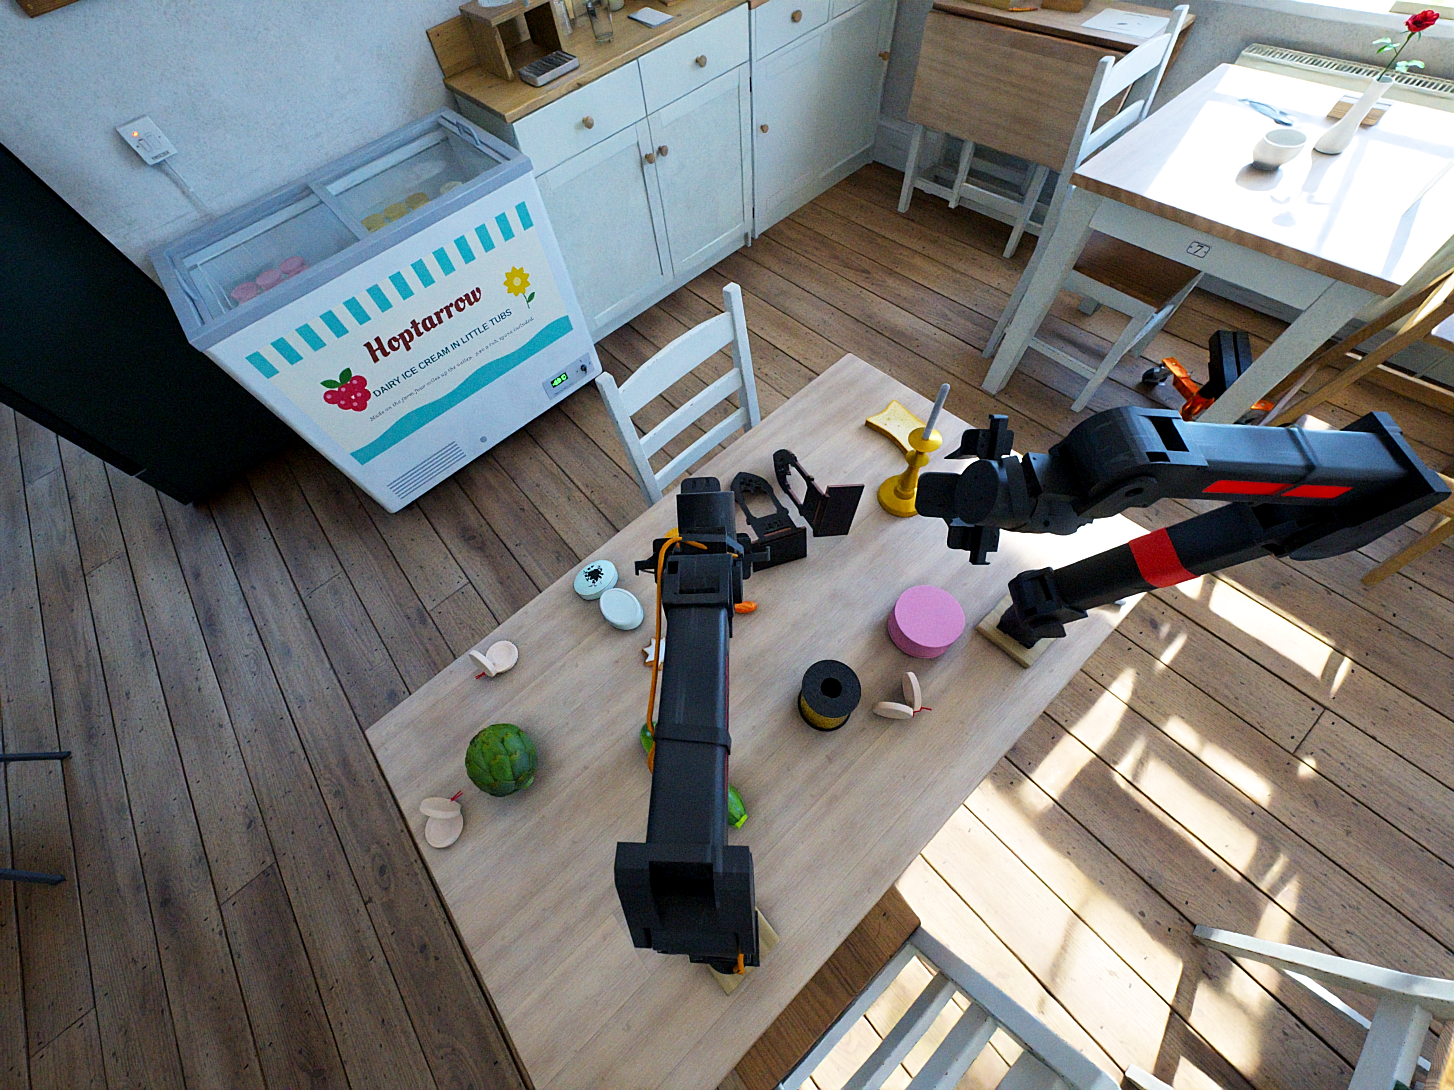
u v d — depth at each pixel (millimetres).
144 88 1397
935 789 730
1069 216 1428
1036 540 885
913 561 895
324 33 1542
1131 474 421
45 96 1308
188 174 1544
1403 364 1809
